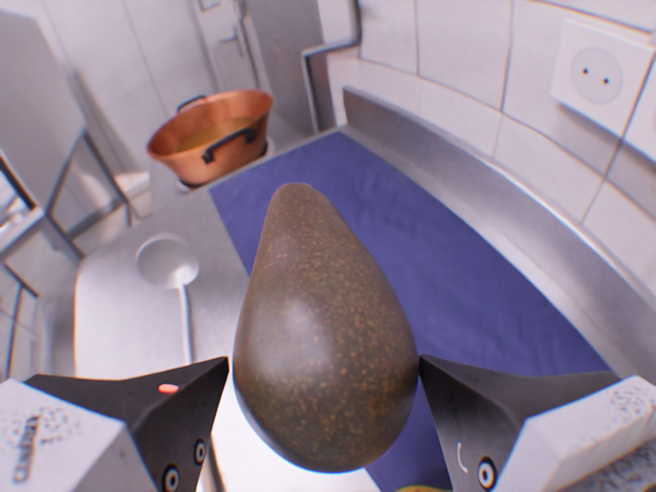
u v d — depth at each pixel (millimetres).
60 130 924
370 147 552
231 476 233
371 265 99
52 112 863
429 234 395
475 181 380
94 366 329
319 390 72
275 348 79
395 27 362
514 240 357
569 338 259
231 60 1316
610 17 114
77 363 333
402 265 370
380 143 553
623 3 98
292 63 730
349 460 73
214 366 83
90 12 1109
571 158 236
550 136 249
